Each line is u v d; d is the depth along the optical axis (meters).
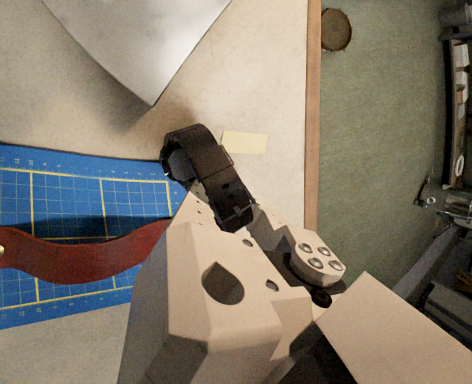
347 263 0.904
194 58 0.142
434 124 1.975
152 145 0.104
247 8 0.179
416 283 1.198
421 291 1.201
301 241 0.054
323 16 1.371
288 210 0.142
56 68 0.075
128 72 0.100
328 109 1.225
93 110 0.085
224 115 0.143
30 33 0.067
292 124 0.174
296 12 0.208
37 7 0.073
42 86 0.065
